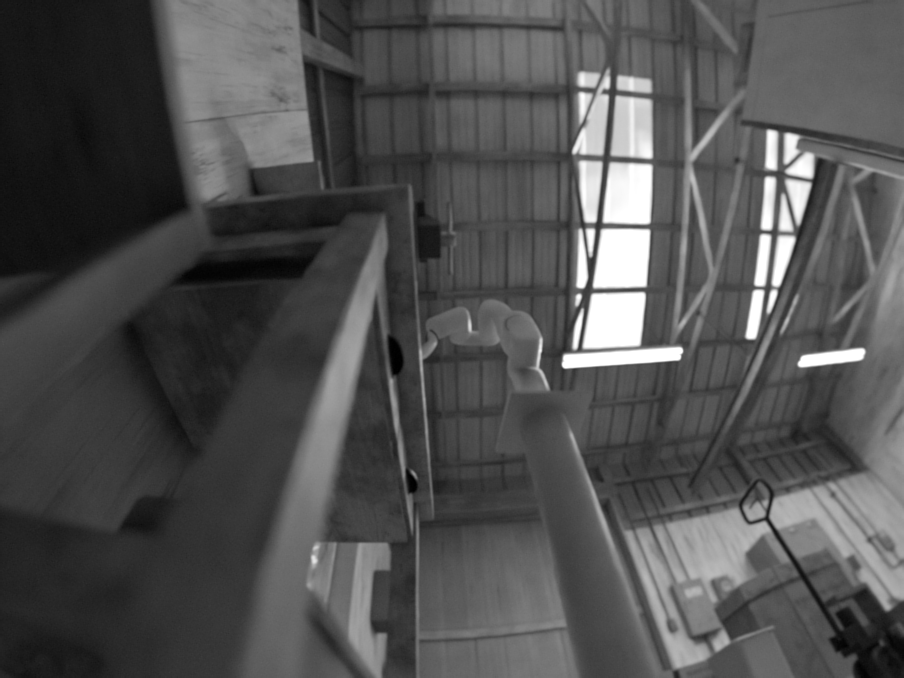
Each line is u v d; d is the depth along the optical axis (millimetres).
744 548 3883
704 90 3972
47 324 151
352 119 3890
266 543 169
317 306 378
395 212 697
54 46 206
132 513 438
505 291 4532
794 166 4256
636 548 4115
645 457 5444
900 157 1071
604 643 502
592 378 5007
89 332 180
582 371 4975
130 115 244
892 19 955
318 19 2374
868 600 1246
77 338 171
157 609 133
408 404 930
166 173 271
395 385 847
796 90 1533
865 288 4104
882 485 4203
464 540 4598
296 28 1684
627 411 5185
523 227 4340
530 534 4630
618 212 4397
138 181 271
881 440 4336
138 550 177
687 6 3477
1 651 280
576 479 785
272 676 139
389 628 810
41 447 476
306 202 677
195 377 698
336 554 2607
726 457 5314
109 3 199
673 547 4058
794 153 4206
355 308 406
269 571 158
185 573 150
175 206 285
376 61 3812
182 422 759
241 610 139
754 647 1455
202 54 931
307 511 220
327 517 943
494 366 4894
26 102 223
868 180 4314
